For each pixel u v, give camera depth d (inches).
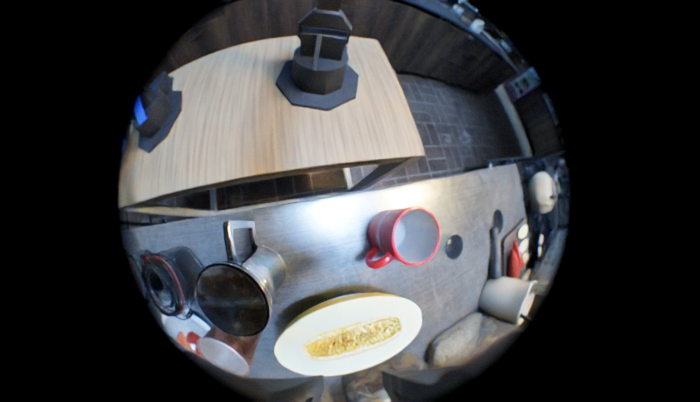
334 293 10.07
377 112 14.92
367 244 11.05
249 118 12.40
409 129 15.36
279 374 7.80
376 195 11.74
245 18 22.86
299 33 8.68
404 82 61.12
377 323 7.70
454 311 11.58
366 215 11.36
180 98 10.72
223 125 11.82
